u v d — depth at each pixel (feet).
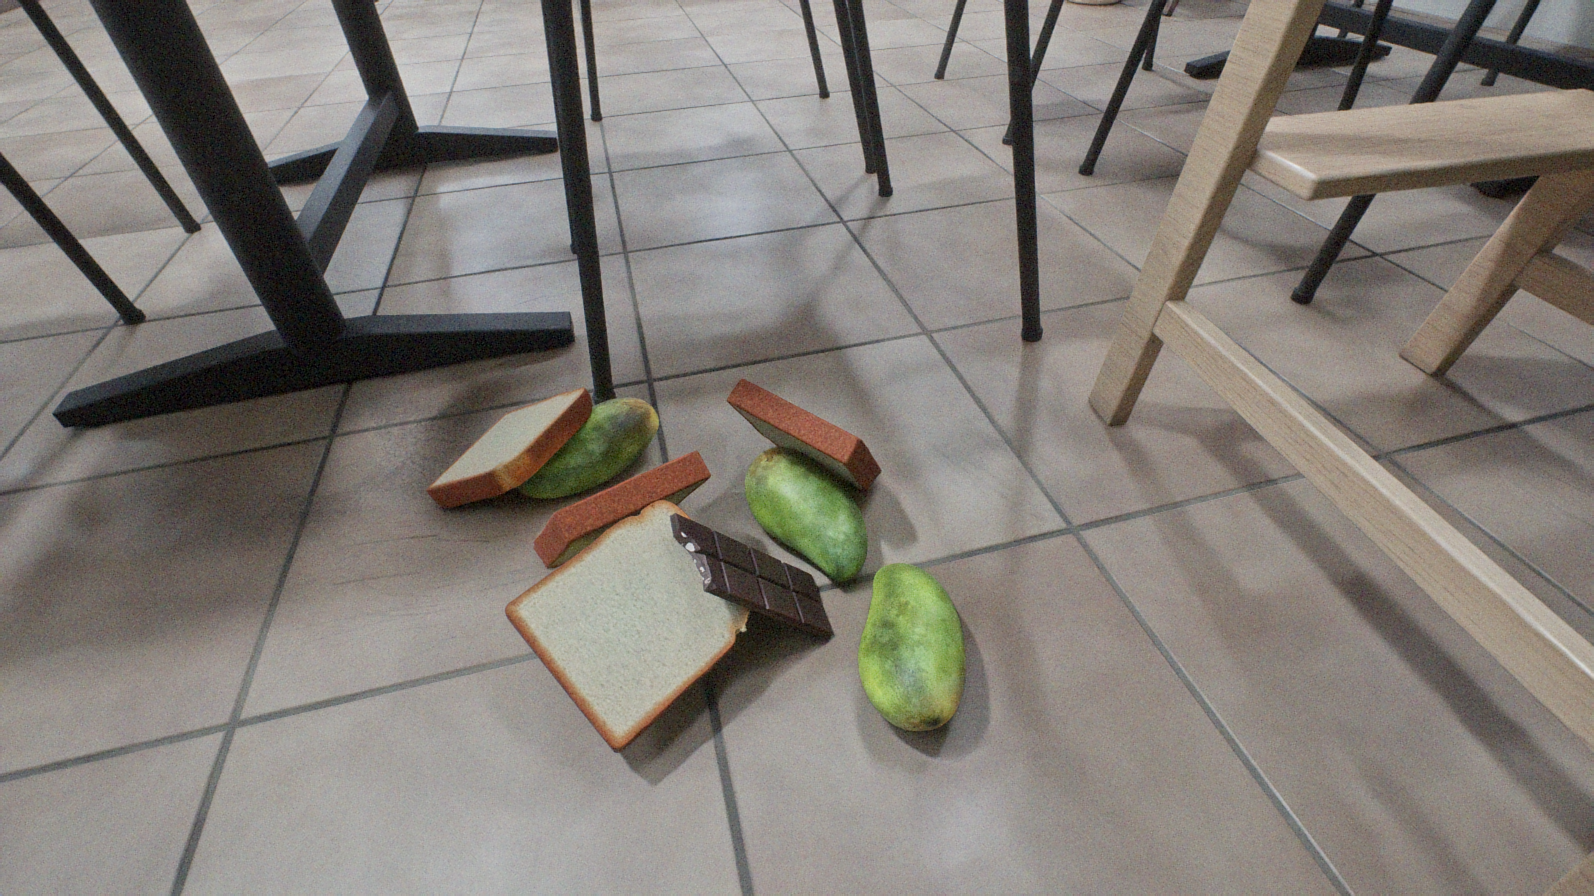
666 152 4.551
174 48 1.977
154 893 1.432
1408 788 1.521
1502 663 1.289
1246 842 1.452
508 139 4.498
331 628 1.903
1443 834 1.451
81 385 2.785
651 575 1.682
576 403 2.151
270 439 2.502
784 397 2.605
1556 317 2.867
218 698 1.756
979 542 2.066
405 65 6.426
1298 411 1.671
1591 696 1.159
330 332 2.589
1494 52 4.279
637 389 2.664
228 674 1.806
